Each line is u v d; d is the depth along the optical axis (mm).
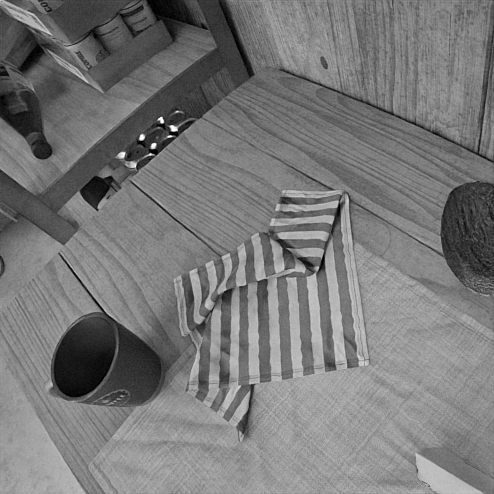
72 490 1208
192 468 367
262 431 376
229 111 573
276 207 481
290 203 481
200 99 959
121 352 327
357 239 451
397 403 374
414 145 500
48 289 479
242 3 537
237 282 411
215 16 555
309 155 512
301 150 517
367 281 427
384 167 489
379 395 378
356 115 534
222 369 399
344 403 379
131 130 565
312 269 431
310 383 390
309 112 548
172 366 412
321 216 455
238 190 501
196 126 569
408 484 344
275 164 512
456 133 500
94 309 455
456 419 362
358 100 573
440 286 417
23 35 635
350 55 500
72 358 351
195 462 369
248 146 533
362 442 363
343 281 429
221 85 817
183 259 468
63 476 1230
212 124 566
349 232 452
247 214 483
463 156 485
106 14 514
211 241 473
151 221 500
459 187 419
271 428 376
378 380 384
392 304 414
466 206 407
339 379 389
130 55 579
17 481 1237
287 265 413
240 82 674
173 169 535
